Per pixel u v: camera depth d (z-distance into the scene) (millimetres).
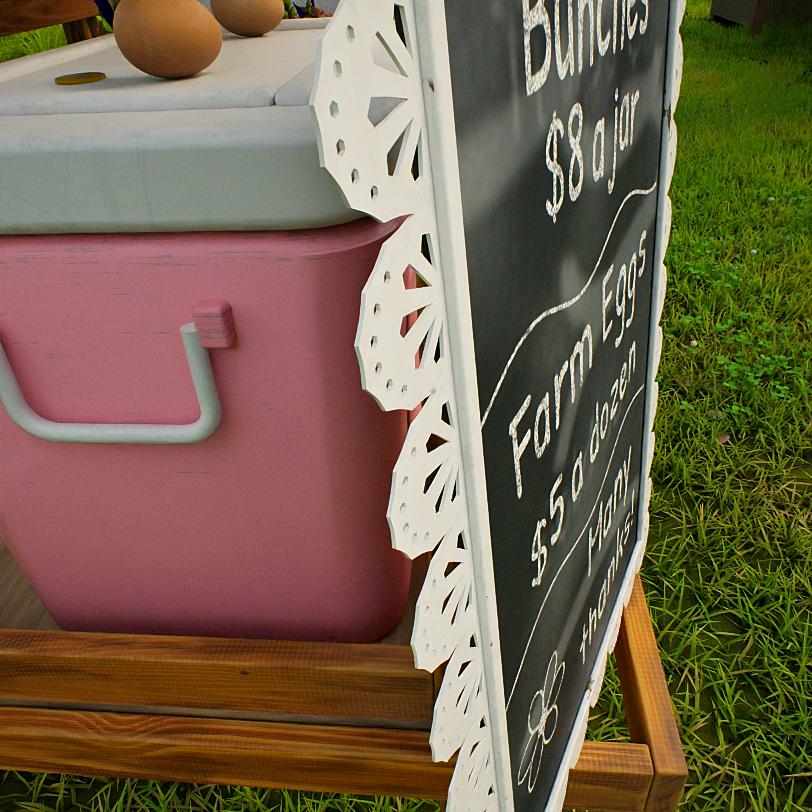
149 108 303
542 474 250
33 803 662
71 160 282
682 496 994
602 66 239
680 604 815
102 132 279
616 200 286
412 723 430
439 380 157
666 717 426
